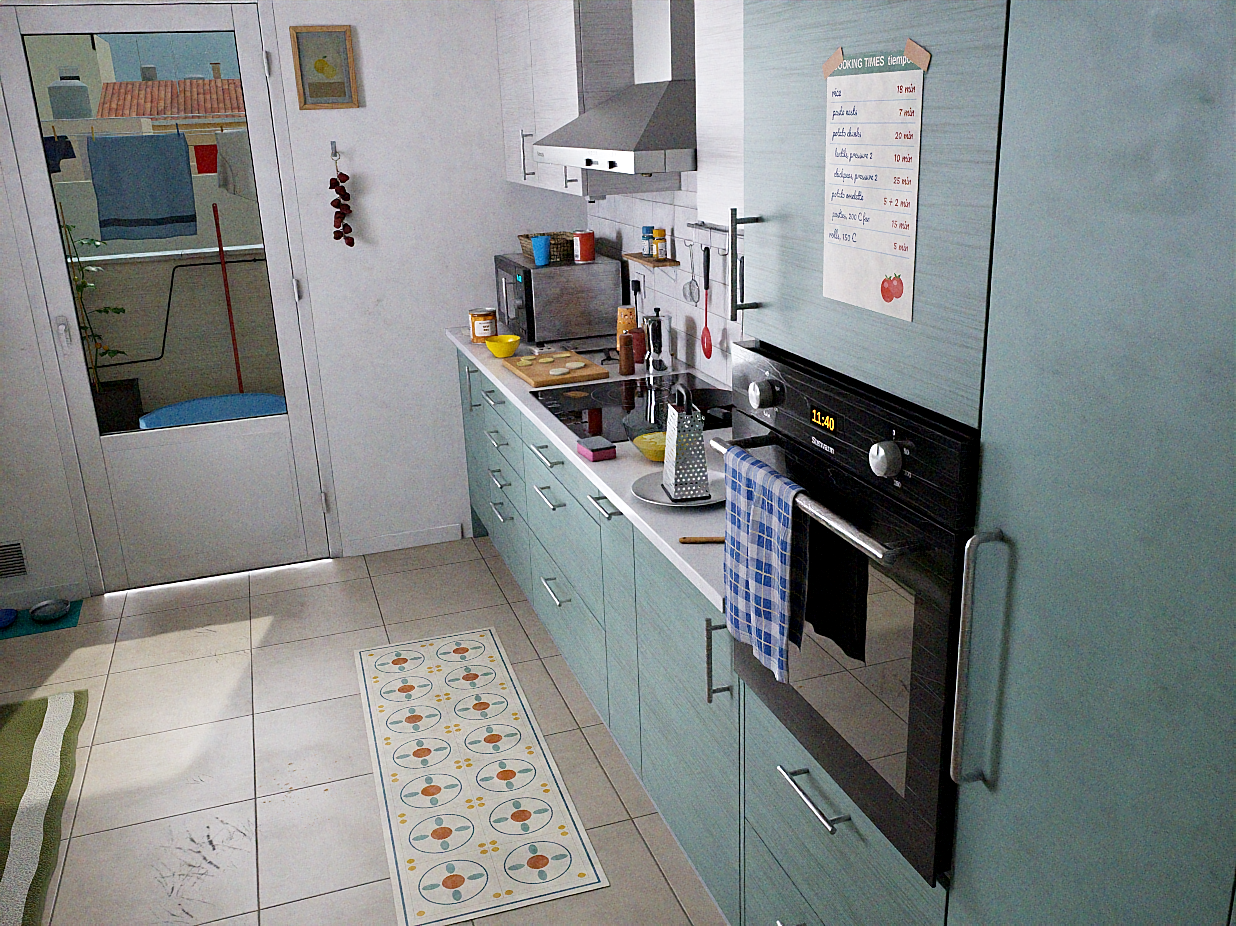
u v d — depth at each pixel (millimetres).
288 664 3559
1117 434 974
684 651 2182
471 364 4048
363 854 2624
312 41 3826
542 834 2665
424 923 2387
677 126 2480
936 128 1165
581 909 2414
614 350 3757
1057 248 1014
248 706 3312
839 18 1318
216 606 4010
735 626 1672
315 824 2744
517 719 3175
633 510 2256
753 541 1552
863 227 1328
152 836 2723
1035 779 1154
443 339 4292
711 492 2324
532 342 3943
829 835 1656
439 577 4182
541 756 2988
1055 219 1012
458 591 4052
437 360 4308
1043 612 1105
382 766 2972
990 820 1244
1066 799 1110
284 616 3906
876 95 1263
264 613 3936
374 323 4187
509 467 3627
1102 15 924
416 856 2605
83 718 3263
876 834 1511
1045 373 1053
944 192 1167
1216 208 842
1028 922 1201
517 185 4212
